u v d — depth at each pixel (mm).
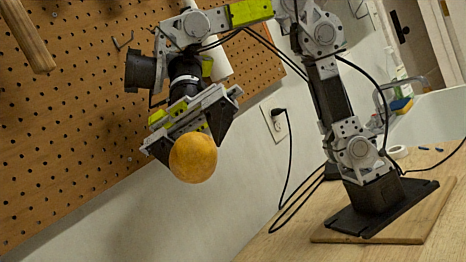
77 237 783
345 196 1065
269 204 1163
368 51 1746
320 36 841
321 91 873
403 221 867
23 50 691
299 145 1307
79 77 813
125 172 844
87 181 787
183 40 780
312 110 1391
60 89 783
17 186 706
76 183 773
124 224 850
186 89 757
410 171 1035
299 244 964
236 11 802
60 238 762
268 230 1074
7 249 683
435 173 1026
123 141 853
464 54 2562
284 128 1261
